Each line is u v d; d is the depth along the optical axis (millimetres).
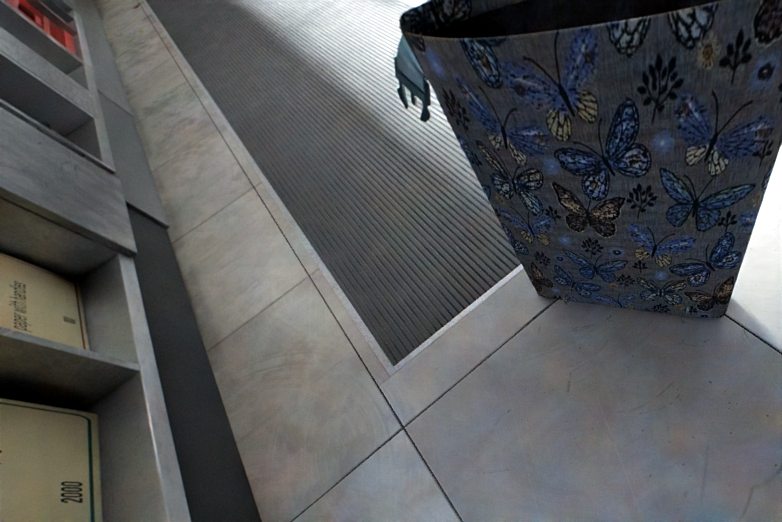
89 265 619
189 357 629
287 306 684
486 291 598
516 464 465
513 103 240
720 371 458
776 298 483
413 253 673
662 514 406
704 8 173
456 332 573
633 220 327
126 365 479
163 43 1549
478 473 470
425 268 647
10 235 545
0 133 594
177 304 710
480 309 582
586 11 266
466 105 260
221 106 1145
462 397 522
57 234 574
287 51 1218
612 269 418
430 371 553
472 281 611
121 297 573
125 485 413
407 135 841
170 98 1262
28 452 387
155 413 461
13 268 538
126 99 1332
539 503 439
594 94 220
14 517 345
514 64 213
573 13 268
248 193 885
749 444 416
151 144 1133
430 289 626
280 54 1214
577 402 482
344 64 1078
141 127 1209
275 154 942
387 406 543
